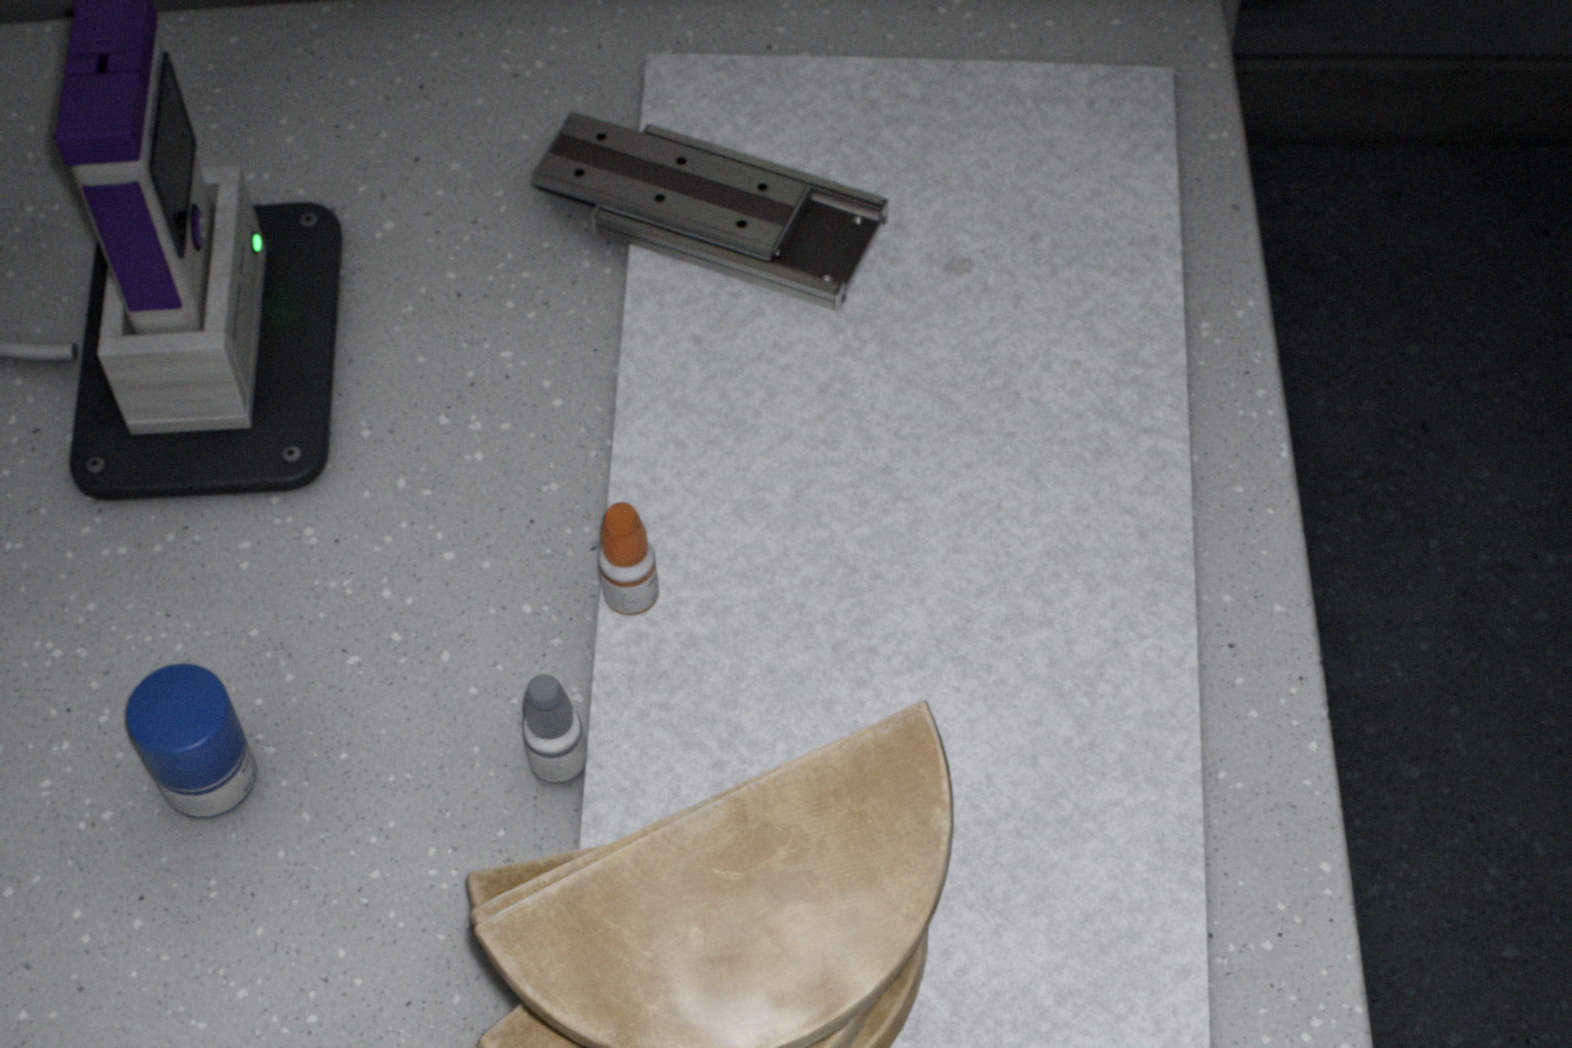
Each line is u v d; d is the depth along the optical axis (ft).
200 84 3.171
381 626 2.858
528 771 2.787
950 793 2.237
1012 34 3.194
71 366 3.001
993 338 2.995
